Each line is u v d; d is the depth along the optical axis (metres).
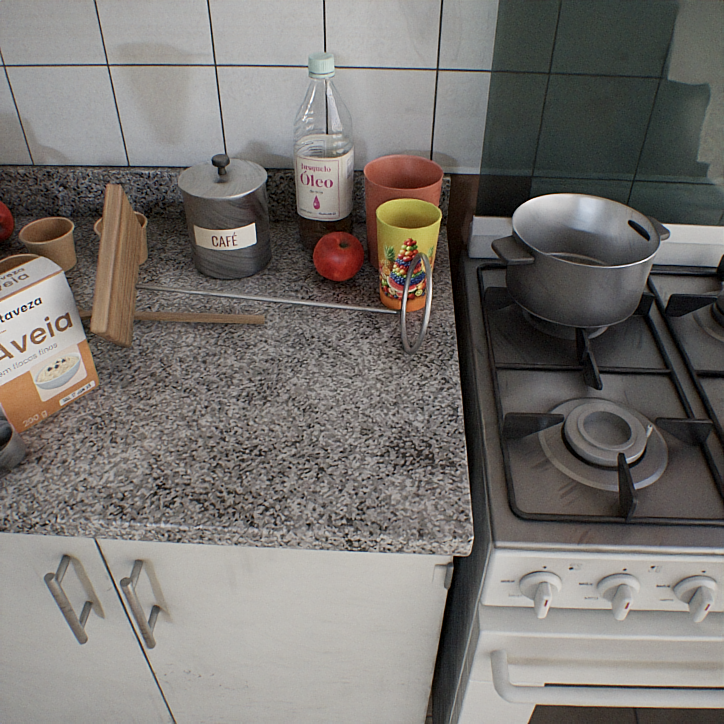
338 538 0.648
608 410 0.776
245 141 1.017
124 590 0.716
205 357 0.834
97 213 1.090
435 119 0.983
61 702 1.025
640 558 0.669
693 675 0.769
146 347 0.848
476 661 0.764
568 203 0.939
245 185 0.895
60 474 0.694
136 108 0.991
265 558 0.741
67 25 0.917
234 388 0.793
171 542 0.667
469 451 0.877
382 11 0.891
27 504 0.664
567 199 0.935
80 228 1.069
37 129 1.016
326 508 0.665
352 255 0.921
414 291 0.885
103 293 0.672
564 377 0.849
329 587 0.772
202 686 0.958
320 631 0.838
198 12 0.901
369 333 0.872
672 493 0.712
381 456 0.716
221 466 0.704
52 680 0.975
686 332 0.920
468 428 0.896
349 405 0.774
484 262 1.047
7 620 0.865
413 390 0.793
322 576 0.758
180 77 0.959
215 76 0.957
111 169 1.047
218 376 0.809
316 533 0.646
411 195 0.885
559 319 0.857
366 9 0.890
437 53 0.926
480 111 0.972
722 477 0.729
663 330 0.923
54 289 0.693
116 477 0.692
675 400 0.819
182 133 1.013
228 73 0.953
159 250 1.020
